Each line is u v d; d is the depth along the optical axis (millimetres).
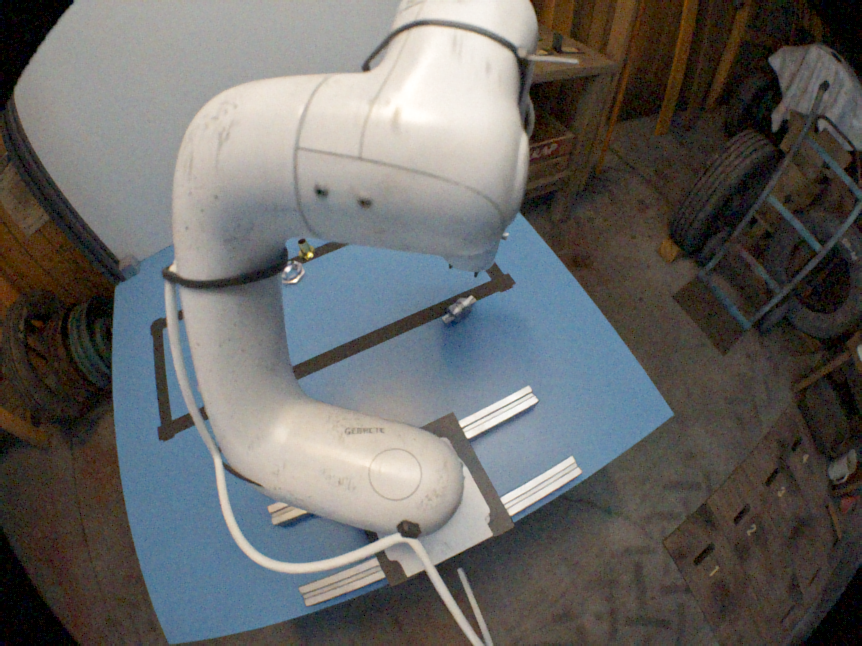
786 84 1543
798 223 1033
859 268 985
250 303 192
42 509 1036
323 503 213
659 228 1827
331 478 212
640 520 1135
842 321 1156
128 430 526
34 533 943
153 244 713
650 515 1140
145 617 898
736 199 1411
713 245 1520
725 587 955
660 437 1284
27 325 932
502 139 123
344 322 632
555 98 1778
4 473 1061
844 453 1127
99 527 1065
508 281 668
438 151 121
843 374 1218
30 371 876
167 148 573
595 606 995
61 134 402
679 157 2183
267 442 218
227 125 131
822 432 1127
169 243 737
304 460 215
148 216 656
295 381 259
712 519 1103
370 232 147
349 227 147
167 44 421
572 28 1570
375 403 560
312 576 432
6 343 793
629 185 2000
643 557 1066
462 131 120
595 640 930
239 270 176
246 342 197
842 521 946
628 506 1164
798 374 1370
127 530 1082
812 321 1346
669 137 2310
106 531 1063
